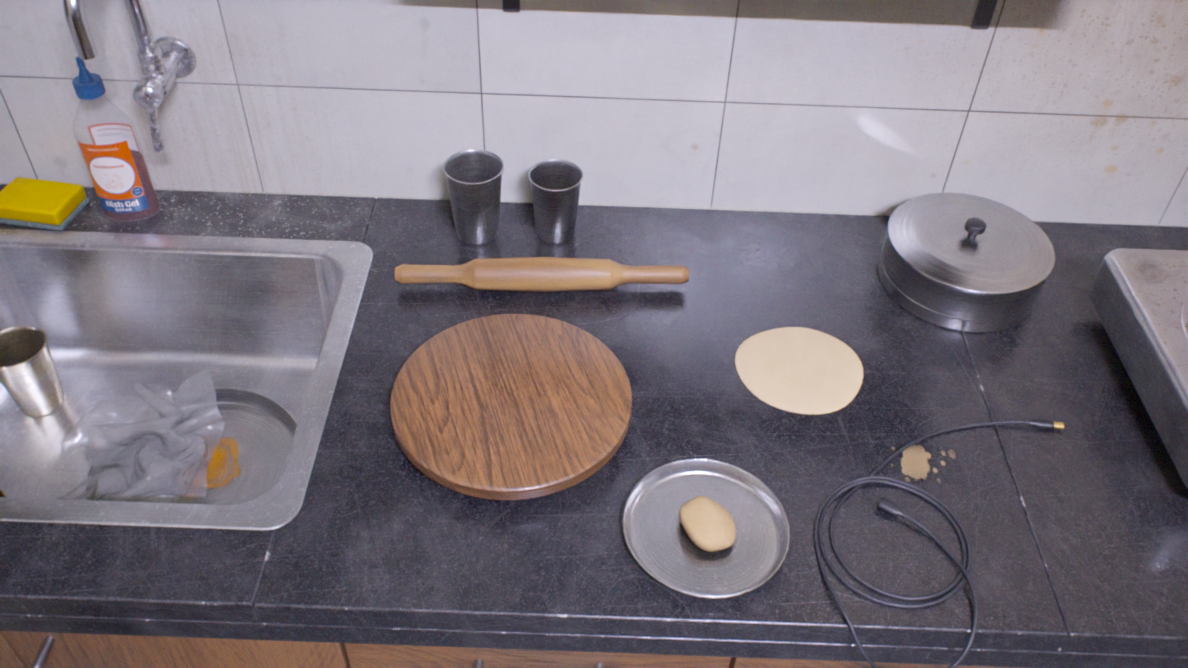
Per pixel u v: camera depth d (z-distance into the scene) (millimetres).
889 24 1162
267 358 1360
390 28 1181
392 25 1178
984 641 906
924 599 915
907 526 976
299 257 1255
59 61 1221
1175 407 1003
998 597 921
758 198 1334
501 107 1250
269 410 1302
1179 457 994
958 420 1079
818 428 1065
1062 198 1322
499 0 1154
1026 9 1145
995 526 979
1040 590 928
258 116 1267
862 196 1328
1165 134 1252
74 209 1291
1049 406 1097
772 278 1243
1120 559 955
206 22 1181
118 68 1226
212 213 1309
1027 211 1338
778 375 1114
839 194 1327
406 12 1166
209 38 1195
